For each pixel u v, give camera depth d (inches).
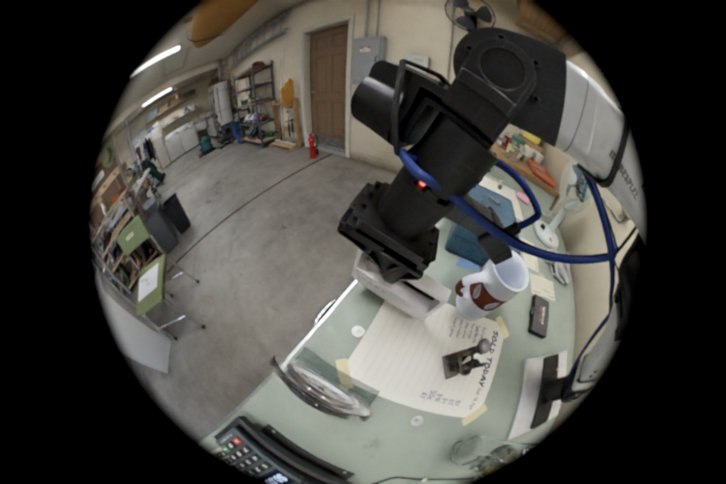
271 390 6.76
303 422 5.42
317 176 81.61
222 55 73.94
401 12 31.99
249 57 79.44
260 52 72.63
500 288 7.94
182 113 115.14
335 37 54.68
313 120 99.43
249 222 58.14
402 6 29.27
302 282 43.98
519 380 6.26
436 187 4.60
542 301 10.65
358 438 4.91
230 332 30.18
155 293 15.99
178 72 44.10
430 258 6.62
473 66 1.98
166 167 120.91
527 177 26.34
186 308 29.96
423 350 9.80
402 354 9.66
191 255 43.82
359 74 58.77
